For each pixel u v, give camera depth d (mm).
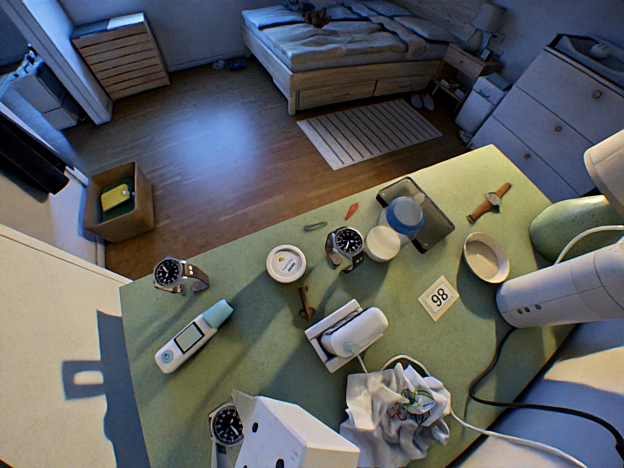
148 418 249
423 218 293
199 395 271
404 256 397
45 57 1167
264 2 2020
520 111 1300
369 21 2024
